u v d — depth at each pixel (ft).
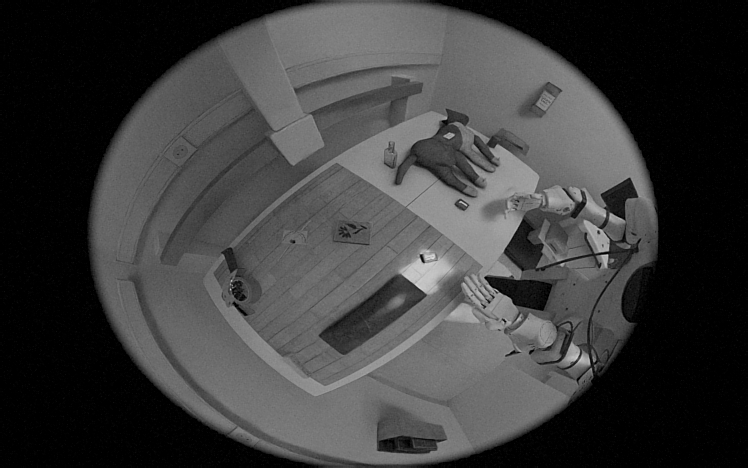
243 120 1.080
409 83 1.545
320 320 1.285
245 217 2.310
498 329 0.737
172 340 0.579
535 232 3.291
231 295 1.173
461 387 2.660
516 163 1.731
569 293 0.656
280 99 0.770
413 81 1.587
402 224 1.513
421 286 1.347
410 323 1.254
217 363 0.887
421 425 0.908
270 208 1.629
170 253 0.984
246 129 1.211
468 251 1.418
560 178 2.038
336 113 1.438
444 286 1.336
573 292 0.615
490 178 1.648
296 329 1.257
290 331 1.249
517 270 3.721
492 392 1.811
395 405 1.845
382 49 0.960
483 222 1.493
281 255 1.463
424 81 2.061
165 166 0.632
